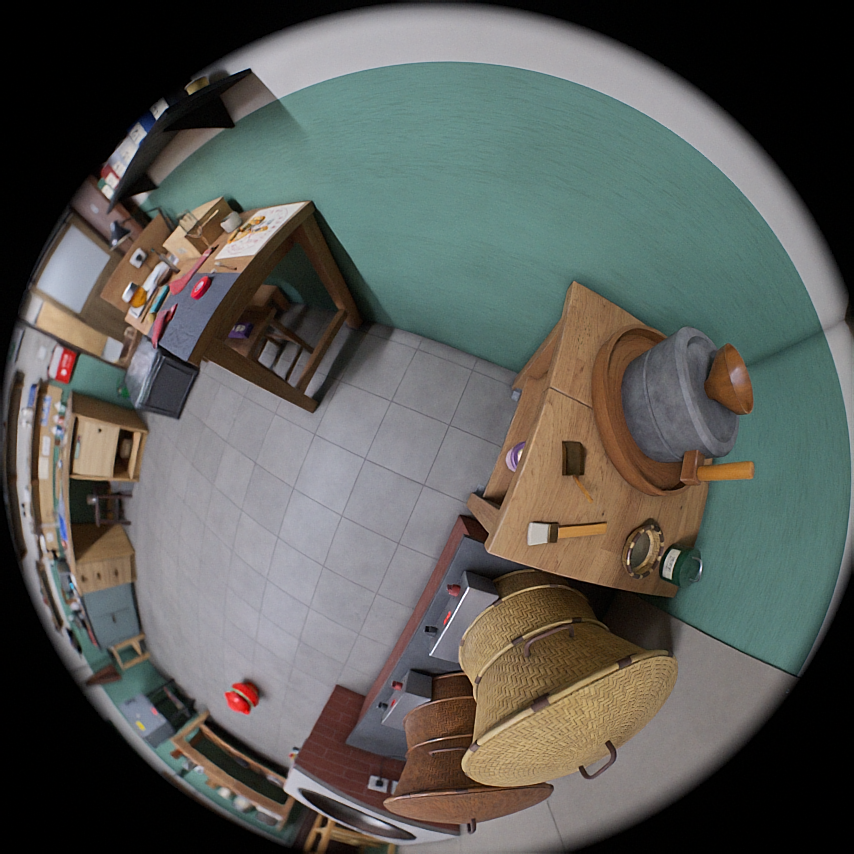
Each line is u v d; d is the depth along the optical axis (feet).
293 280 3.285
